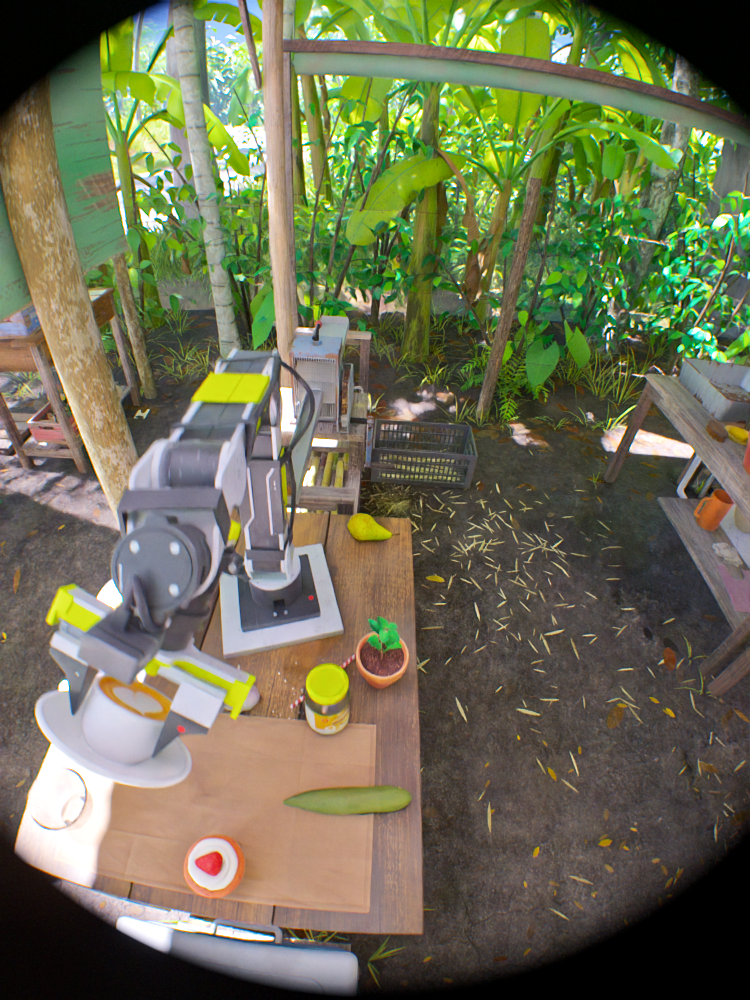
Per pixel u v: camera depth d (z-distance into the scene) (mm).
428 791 1366
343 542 979
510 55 1554
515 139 3018
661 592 2024
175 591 298
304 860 538
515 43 2414
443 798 1351
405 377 3424
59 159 610
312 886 515
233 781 608
